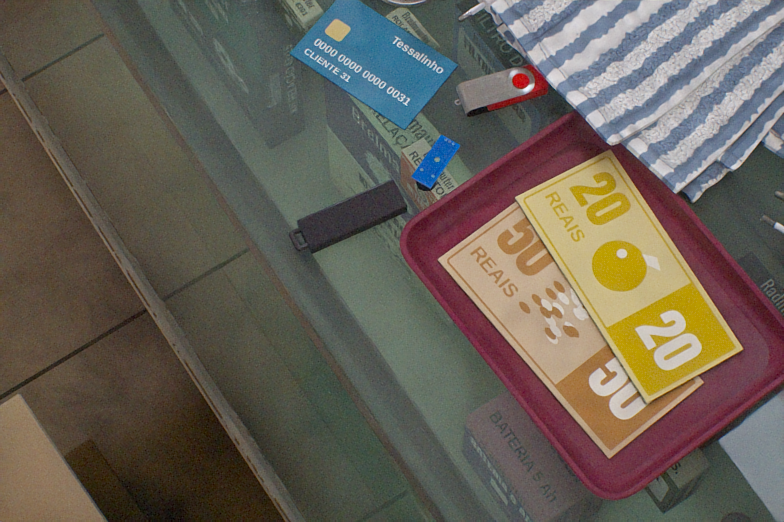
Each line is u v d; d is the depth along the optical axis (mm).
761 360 1012
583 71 1062
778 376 997
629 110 1051
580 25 1068
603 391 1003
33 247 2048
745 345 1015
